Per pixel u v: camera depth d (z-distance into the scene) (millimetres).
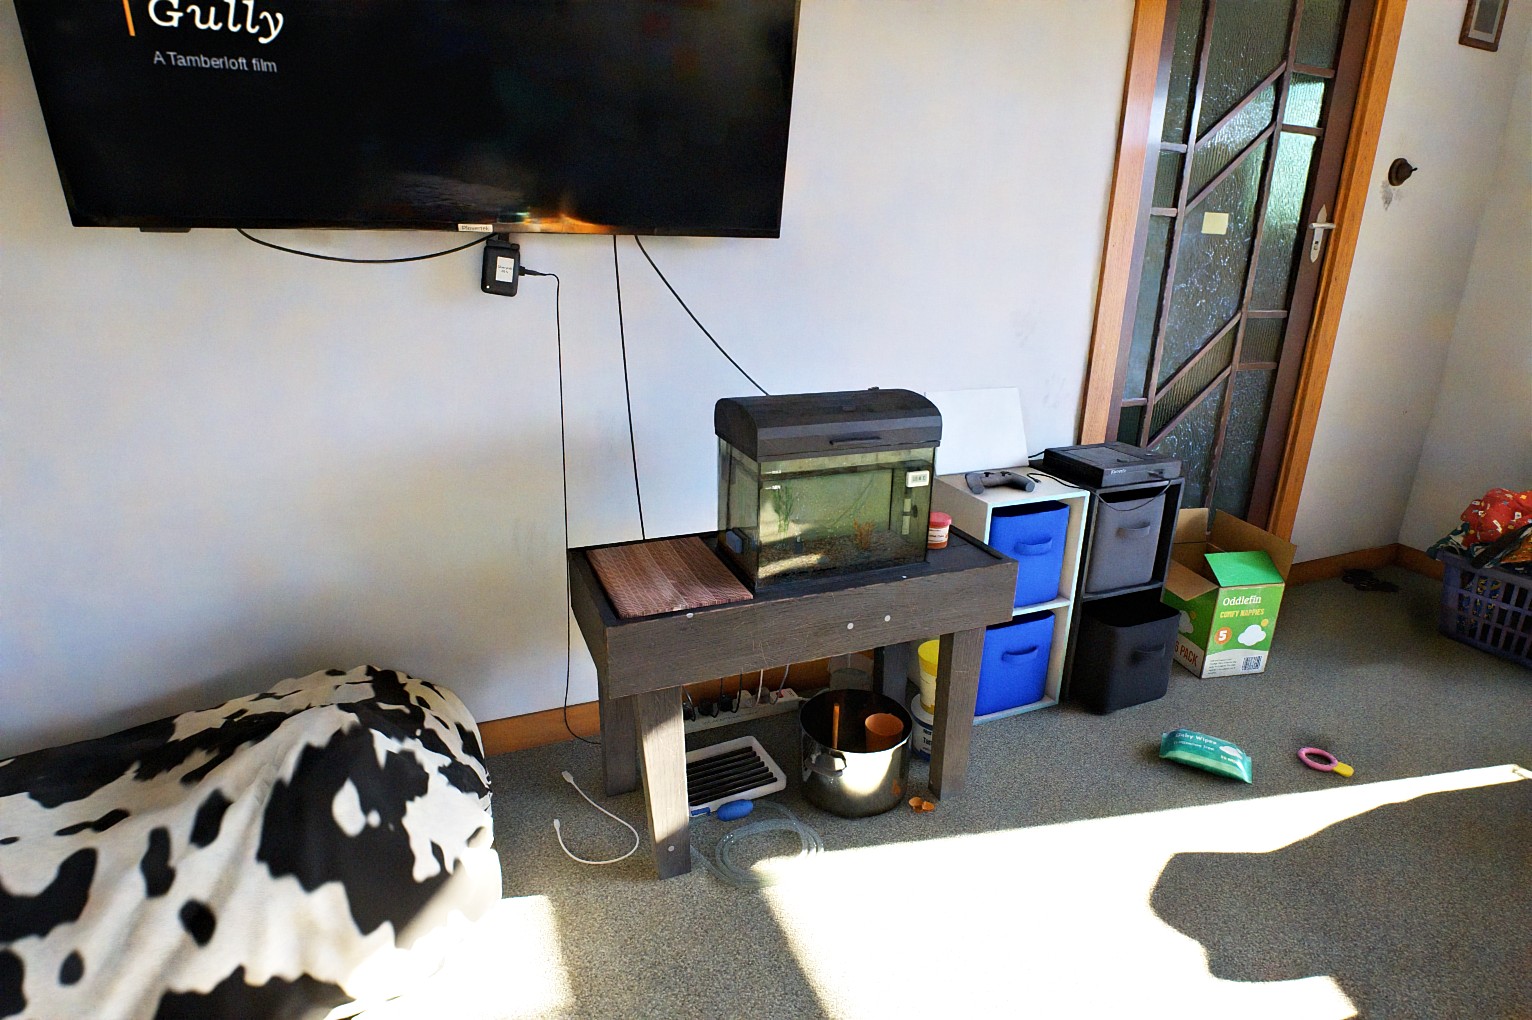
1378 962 1399
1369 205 2576
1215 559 2295
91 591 1500
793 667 2185
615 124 1516
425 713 1482
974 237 2032
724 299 1824
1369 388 2851
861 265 1932
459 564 1762
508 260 1561
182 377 1461
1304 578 3008
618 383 1784
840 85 1784
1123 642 2066
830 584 1531
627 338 1763
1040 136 2022
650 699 1426
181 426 1482
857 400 1524
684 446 1889
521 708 1919
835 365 1983
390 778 1321
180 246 1403
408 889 1262
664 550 1652
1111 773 1906
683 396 1852
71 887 1144
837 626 1510
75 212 1265
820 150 1810
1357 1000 1326
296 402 1547
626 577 1520
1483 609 2499
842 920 1474
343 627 1703
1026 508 2186
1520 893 1554
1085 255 2184
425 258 1538
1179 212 2293
